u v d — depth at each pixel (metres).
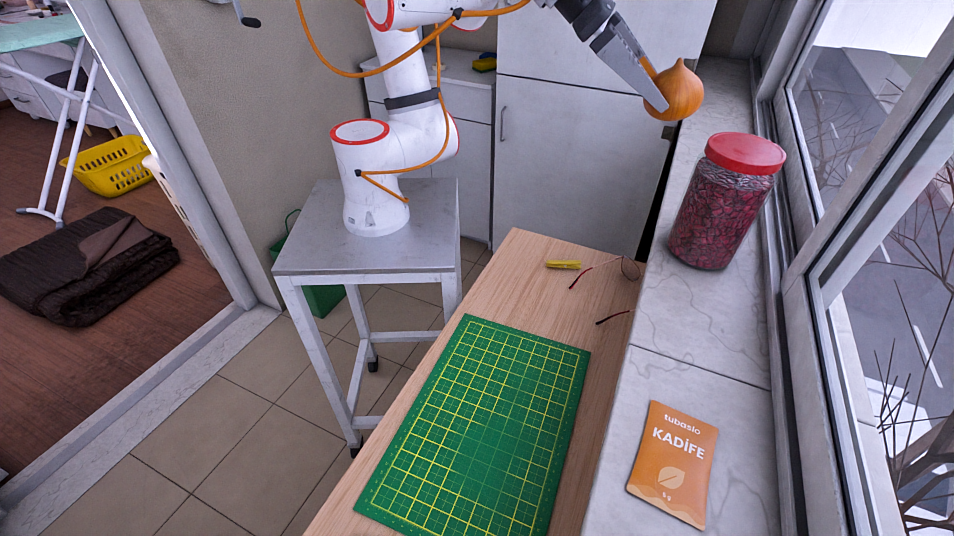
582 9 0.484
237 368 1.629
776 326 0.556
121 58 1.183
